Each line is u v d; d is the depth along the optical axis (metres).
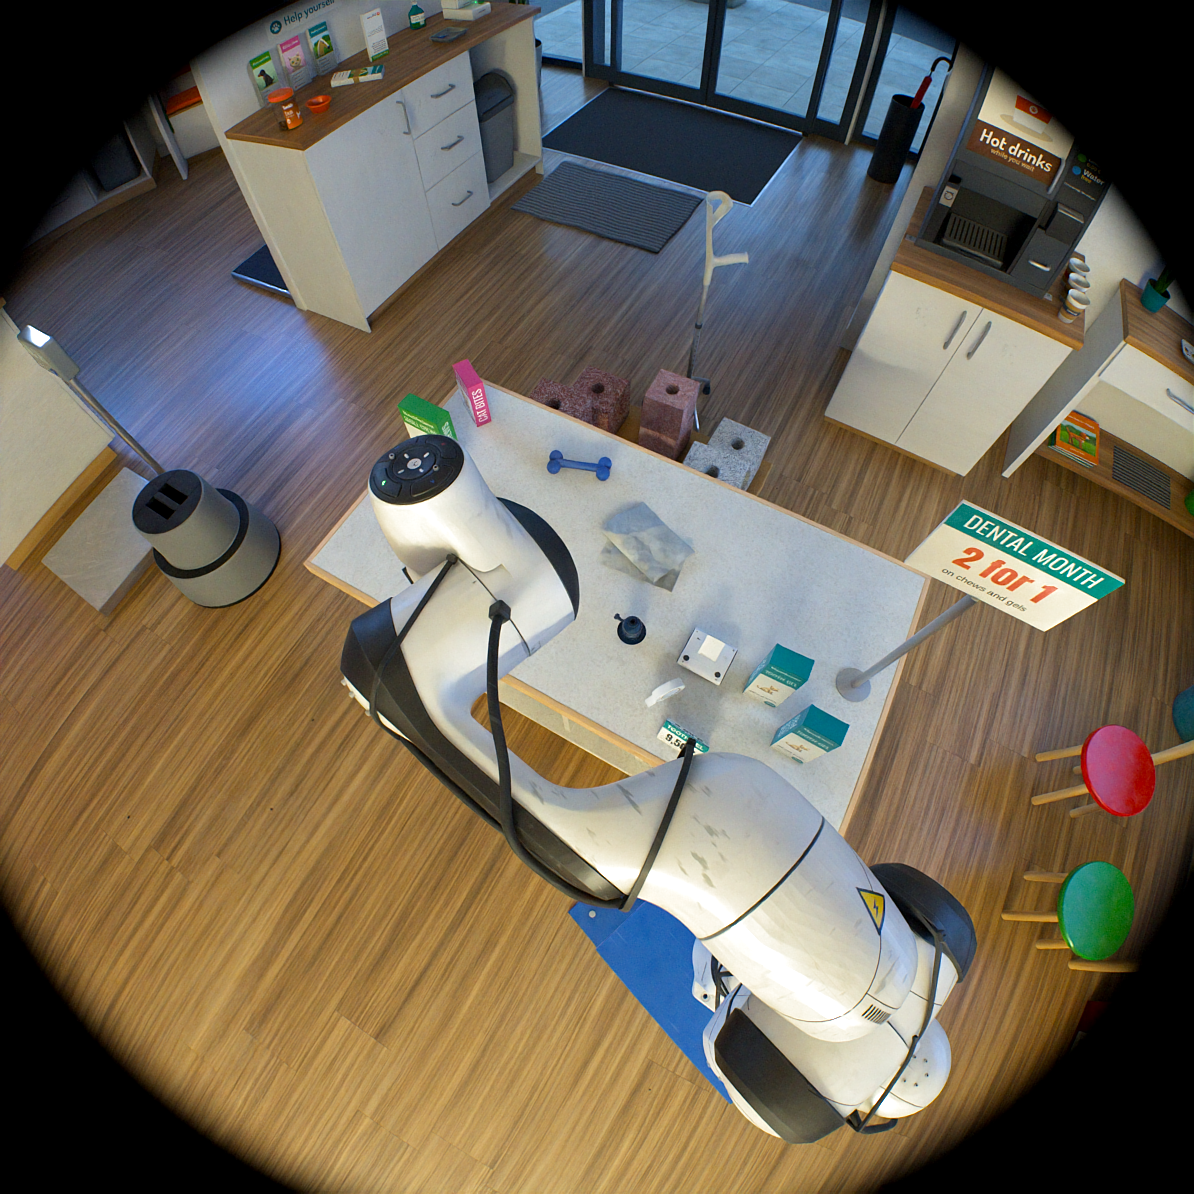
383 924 1.602
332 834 1.709
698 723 1.090
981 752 1.789
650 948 0.959
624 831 0.330
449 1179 1.311
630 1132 1.371
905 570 1.225
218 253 2.972
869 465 2.277
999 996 1.477
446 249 2.886
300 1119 1.365
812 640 1.159
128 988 1.491
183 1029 1.453
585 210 3.023
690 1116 1.385
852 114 3.228
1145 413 1.980
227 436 2.382
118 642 1.979
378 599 1.207
